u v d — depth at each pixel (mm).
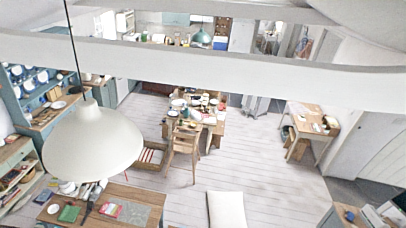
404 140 3204
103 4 2790
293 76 904
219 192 3217
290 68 890
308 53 5016
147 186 3406
